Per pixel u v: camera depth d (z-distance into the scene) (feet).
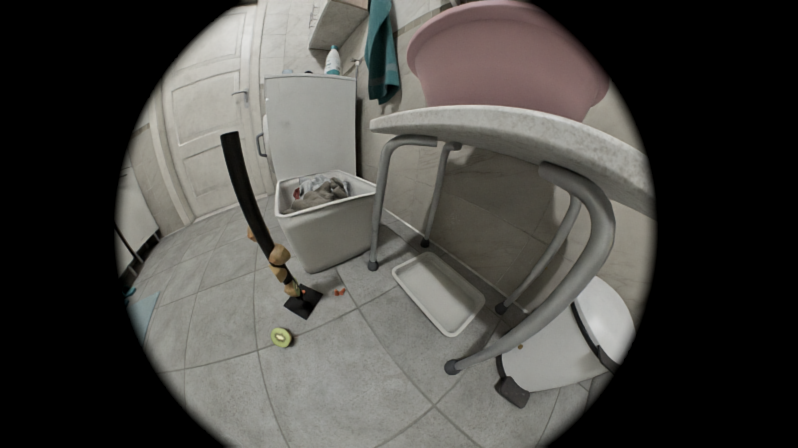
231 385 0.380
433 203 1.656
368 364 0.845
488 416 0.384
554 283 0.813
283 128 1.789
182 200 1.806
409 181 2.191
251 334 0.829
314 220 1.216
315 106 1.884
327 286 1.448
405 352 0.937
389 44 1.093
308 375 0.697
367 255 1.893
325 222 1.303
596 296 0.243
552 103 0.180
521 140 0.236
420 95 1.407
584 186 0.187
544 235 0.872
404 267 1.662
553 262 0.819
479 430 0.310
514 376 0.515
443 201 1.792
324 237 1.381
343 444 0.297
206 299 0.903
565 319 0.361
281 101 1.504
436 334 1.059
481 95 0.309
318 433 0.334
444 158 1.284
